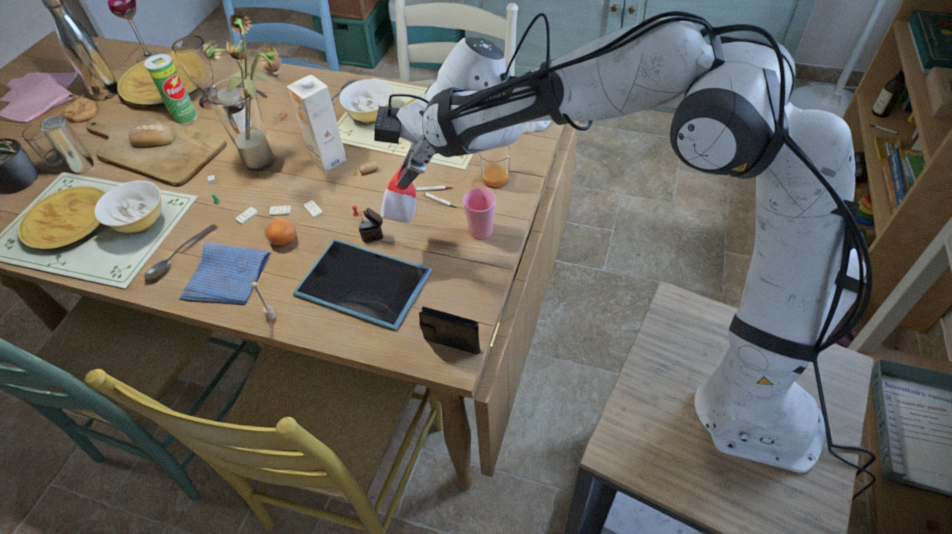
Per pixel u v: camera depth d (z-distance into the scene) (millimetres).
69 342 1628
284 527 1725
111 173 1581
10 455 1902
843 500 1031
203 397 1693
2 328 2220
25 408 2005
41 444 1921
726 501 1038
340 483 1195
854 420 1120
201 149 1600
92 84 1744
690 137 704
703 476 1067
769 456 1075
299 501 1770
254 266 1334
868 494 1711
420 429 1896
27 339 2183
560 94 816
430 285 1298
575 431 1869
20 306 2282
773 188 750
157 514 1765
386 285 1291
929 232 1743
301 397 1497
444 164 1538
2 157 1506
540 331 2107
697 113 691
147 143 1601
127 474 1847
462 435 1468
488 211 1302
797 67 2931
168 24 3335
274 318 1261
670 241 2342
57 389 1535
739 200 2466
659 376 1196
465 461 1598
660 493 1052
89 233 1437
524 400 1943
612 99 798
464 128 908
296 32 2028
